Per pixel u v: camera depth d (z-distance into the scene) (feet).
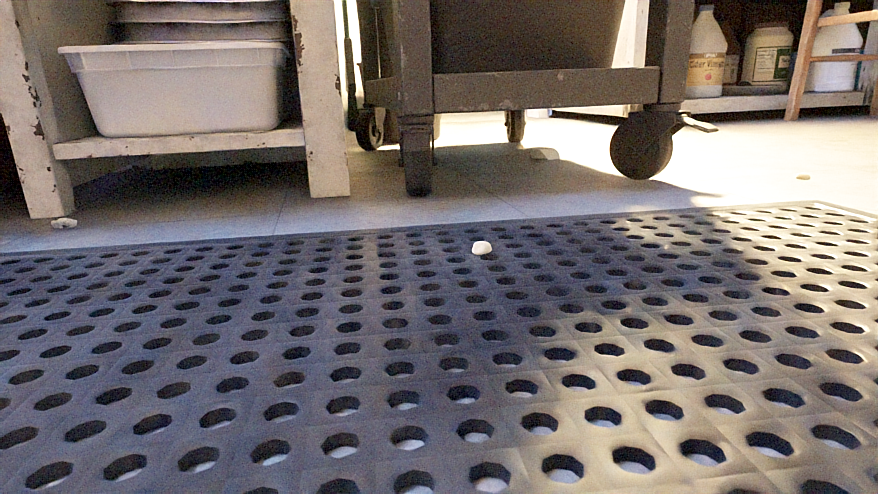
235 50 2.484
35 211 2.417
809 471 0.683
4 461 0.761
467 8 2.523
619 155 2.828
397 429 0.808
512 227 1.884
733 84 7.185
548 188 2.677
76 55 2.372
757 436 0.773
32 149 2.344
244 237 1.874
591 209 2.217
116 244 1.965
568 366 0.960
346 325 1.180
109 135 2.534
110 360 1.042
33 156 2.353
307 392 0.909
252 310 1.250
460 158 3.837
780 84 6.255
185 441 0.792
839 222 1.795
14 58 2.235
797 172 2.847
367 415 0.837
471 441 0.772
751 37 6.621
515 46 2.636
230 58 2.493
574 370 0.943
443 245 1.704
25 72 2.257
